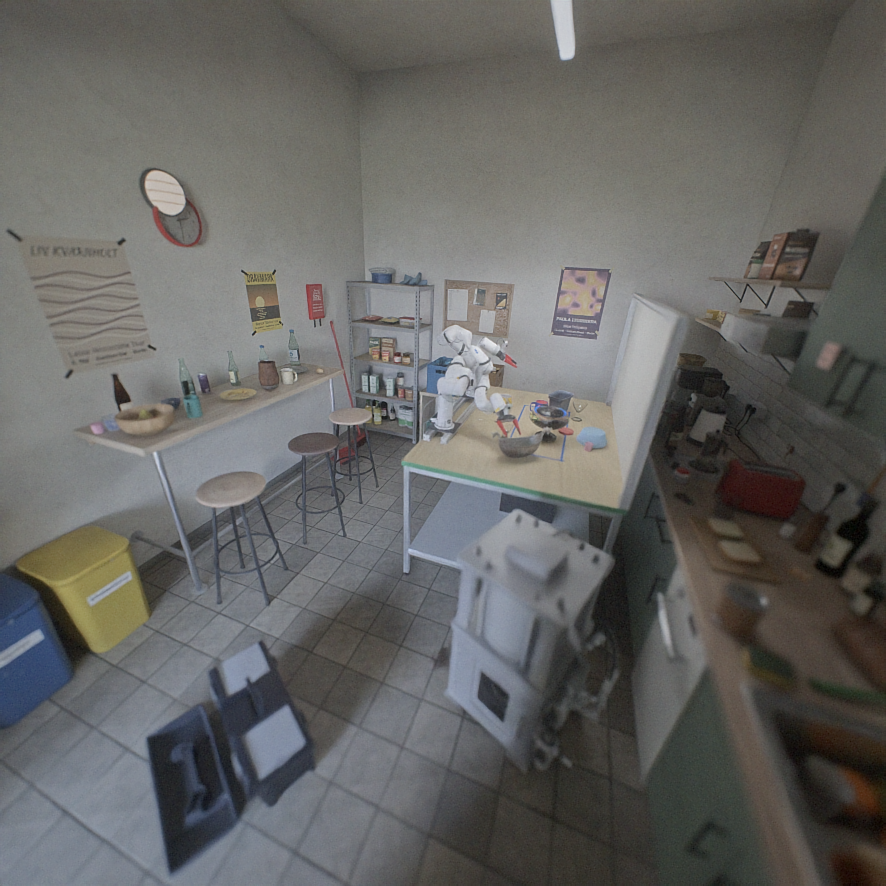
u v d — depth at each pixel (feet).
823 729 2.894
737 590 3.537
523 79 9.589
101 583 5.804
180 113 6.698
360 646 6.440
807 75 7.962
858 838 2.671
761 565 4.327
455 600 7.408
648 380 5.993
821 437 5.568
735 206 9.150
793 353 4.769
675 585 4.752
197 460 8.341
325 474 11.447
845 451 5.053
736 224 9.272
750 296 9.036
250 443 9.686
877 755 2.817
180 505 8.161
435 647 6.488
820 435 5.598
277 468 10.816
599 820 4.551
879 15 6.269
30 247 5.243
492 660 4.707
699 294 10.076
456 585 7.756
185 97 6.725
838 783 2.753
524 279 11.418
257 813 4.465
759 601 3.429
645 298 7.216
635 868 4.200
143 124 6.212
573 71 9.204
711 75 8.438
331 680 5.902
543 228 10.722
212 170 7.427
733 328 5.866
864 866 2.353
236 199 8.026
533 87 9.583
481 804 4.635
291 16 8.394
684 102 8.753
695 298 10.140
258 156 8.323
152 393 7.164
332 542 8.746
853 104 6.488
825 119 7.290
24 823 4.296
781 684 3.101
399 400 13.138
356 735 5.239
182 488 8.128
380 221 12.223
